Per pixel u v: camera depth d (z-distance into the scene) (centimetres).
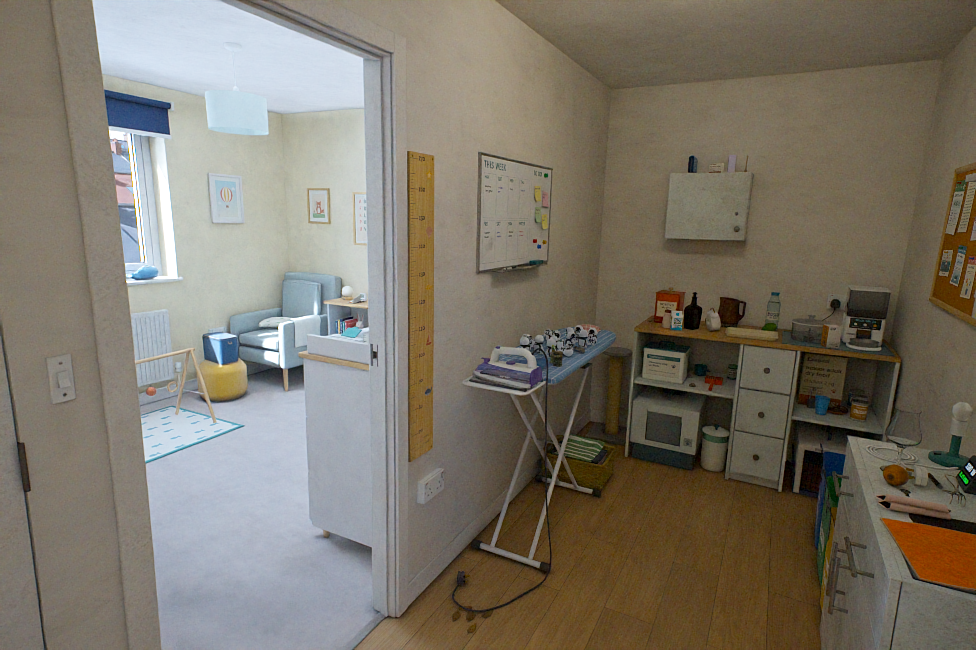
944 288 229.4
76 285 103.7
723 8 228.8
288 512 283.3
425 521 224.1
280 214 524.5
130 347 112.0
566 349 256.7
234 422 399.2
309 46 297.0
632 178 377.1
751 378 316.6
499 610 217.6
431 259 203.7
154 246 442.6
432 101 195.2
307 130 501.5
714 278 363.6
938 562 118.9
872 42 269.9
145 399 431.4
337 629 206.0
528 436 277.4
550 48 278.8
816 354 324.4
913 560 119.2
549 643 202.0
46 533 104.5
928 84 300.2
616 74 335.1
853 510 162.7
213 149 458.0
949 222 234.7
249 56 321.5
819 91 321.9
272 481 314.8
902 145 309.0
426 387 210.8
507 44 238.8
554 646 200.7
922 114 303.2
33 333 98.8
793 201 336.3
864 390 335.8
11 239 94.7
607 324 402.0
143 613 121.5
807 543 270.2
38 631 106.0
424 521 223.4
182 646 197.4
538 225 289.0
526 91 260.4
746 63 307.1
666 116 361.0
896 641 115.5
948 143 260.9
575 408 277.7
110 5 249.6
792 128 330.7
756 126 338.9
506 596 225.5
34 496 102.1
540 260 284.4
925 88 301.0
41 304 99.3
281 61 329.4
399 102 177.1
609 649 200.2
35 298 98.5
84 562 111.0
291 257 536.9
